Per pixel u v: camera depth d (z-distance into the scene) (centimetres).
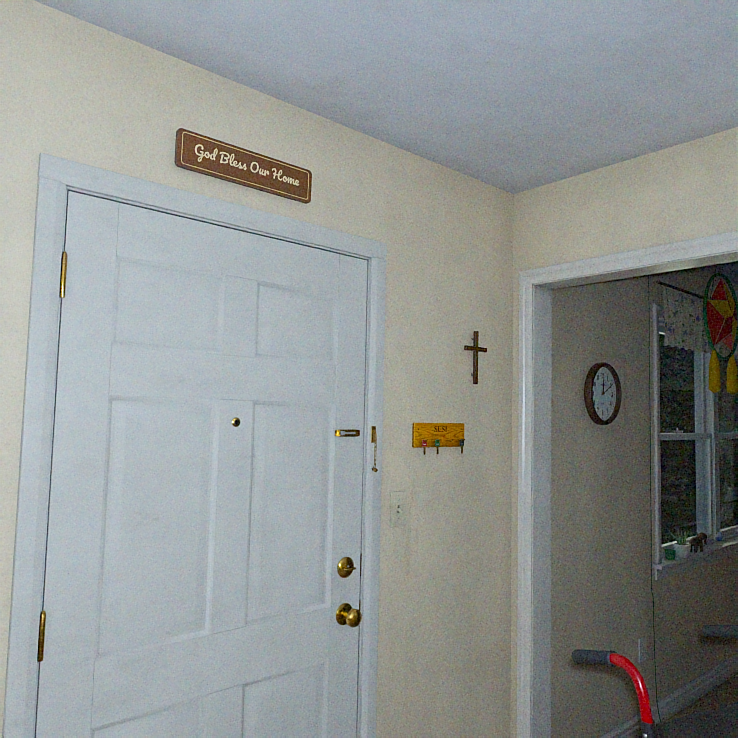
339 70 167.3
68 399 142.9
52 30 143.7
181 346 162.0
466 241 236.3
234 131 173.5
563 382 275.4
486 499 237.8
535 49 155.7
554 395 270.4
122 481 150.3
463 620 226.6
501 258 250.0
